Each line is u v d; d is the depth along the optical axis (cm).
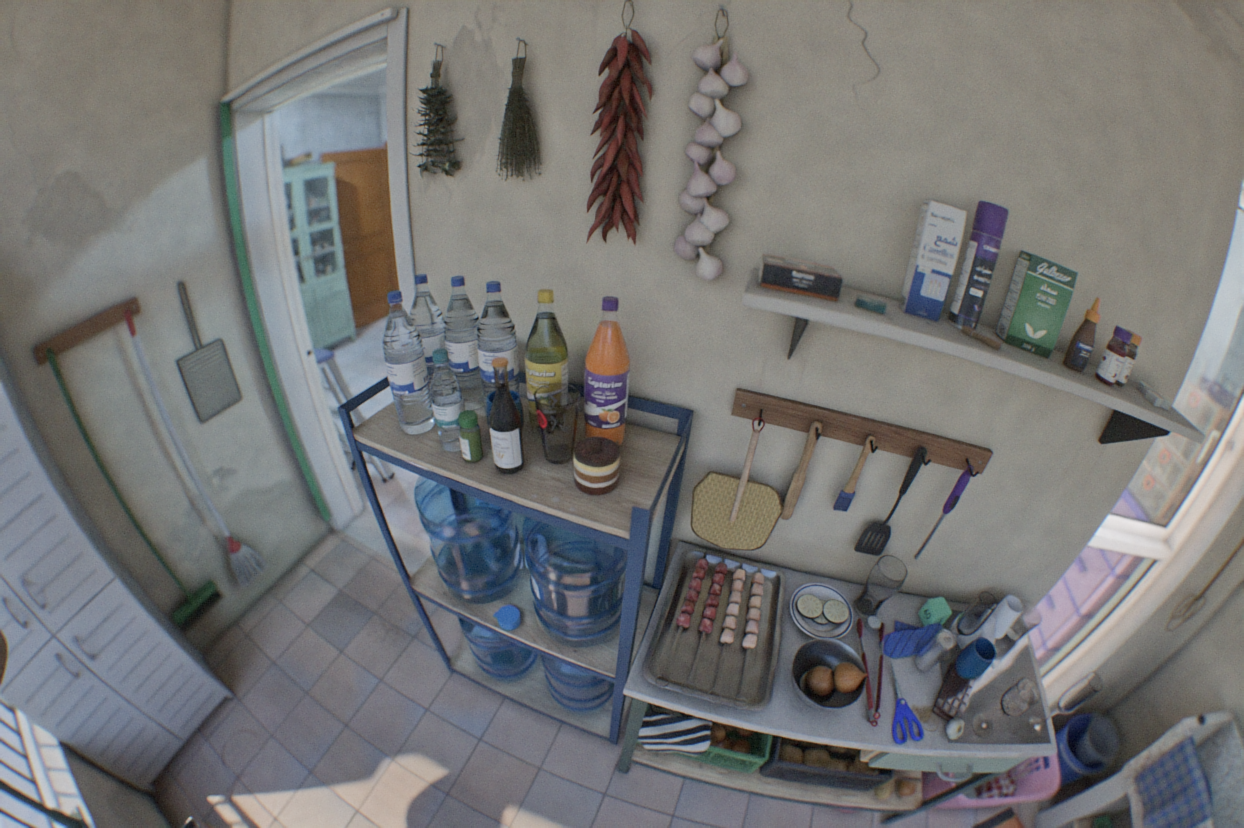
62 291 59.6
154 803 57.7
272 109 107.9
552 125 74.6
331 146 352.5
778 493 90.8
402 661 149.6
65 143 44.1
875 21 46.9
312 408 176.6
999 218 48.1
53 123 36.8
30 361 51.8
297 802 87.5
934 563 91.0
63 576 51.1
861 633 85.5
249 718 107.7
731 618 89.4
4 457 35.3
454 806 103.4
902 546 92.2
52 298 56.4
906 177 58.5
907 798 87.8
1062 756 81.6
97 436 80.1
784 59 56.0
